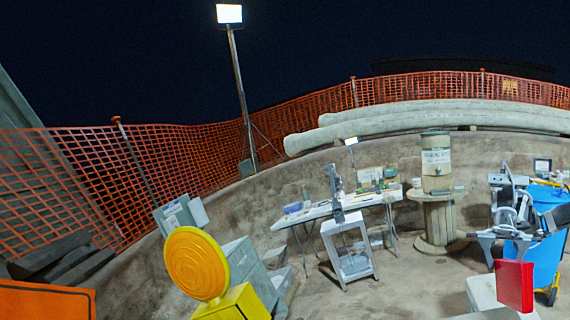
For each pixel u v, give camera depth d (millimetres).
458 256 2648
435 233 2634
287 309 1886
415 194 2240
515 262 436
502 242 2929
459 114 2764
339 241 2917
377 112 2691
